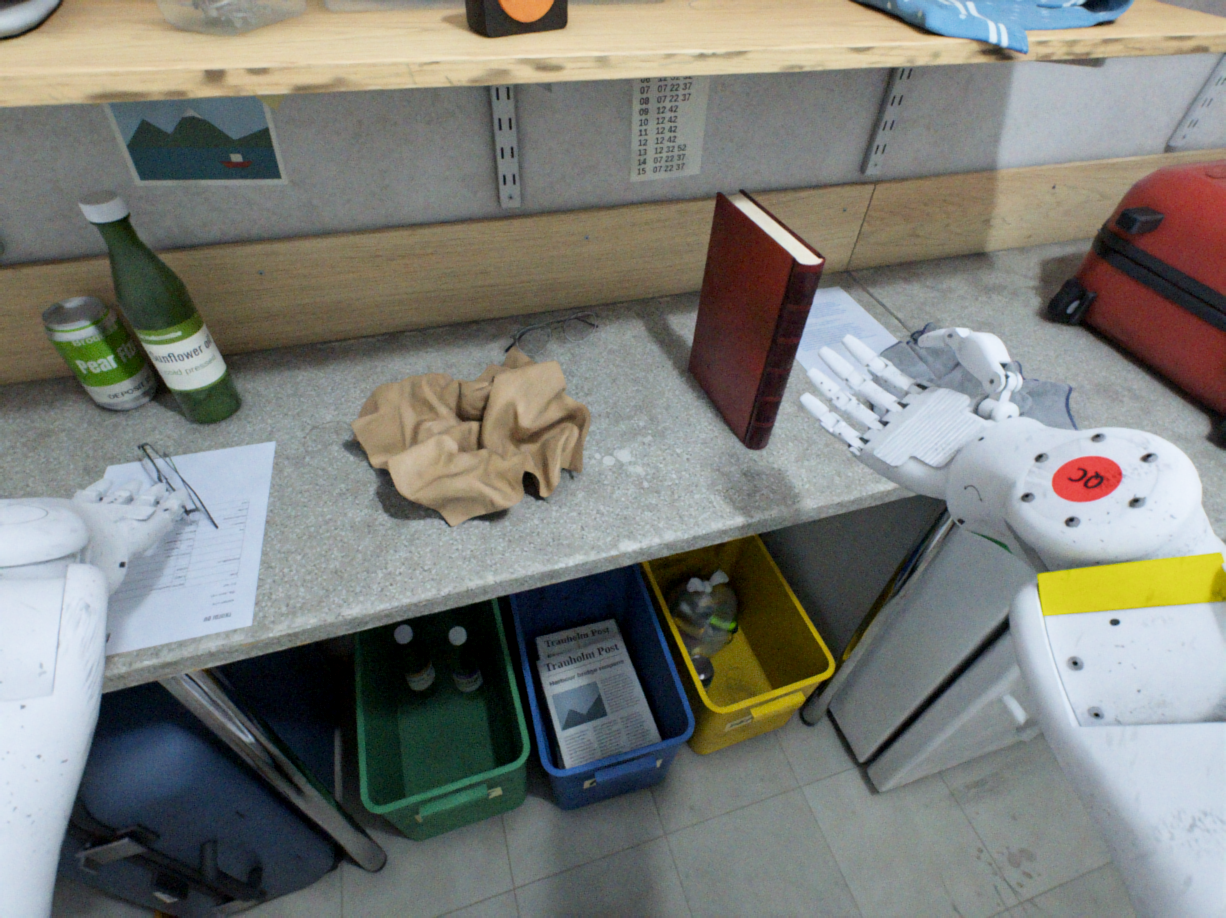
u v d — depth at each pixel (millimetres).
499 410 661
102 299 720
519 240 825
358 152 707
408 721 1365
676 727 1191
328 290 794
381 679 1302
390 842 1209
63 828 256
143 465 675
